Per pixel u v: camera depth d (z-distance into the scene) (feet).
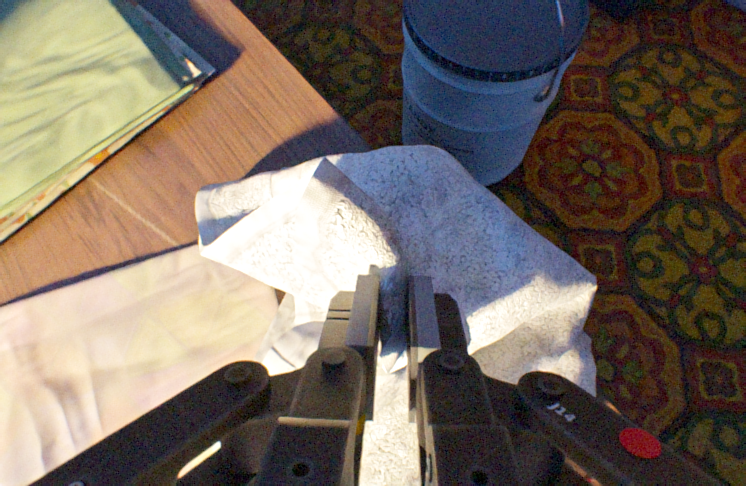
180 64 1.057
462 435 0.232
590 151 3.746
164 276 0.909
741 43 4.082
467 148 3.143
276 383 0.315
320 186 0.433
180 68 1.053
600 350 3.178
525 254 0.682
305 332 0.500
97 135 0.988
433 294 0.399
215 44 1.141
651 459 0.236
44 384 0.842
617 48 4.120
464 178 0.640
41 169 0.963
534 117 2.945
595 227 3.507
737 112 3.826
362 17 4.371
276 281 0.652
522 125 2.985
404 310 0.422
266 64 1.111
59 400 0.831
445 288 0.615
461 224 0.669
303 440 0.229
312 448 0.225
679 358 3.131
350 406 0.273
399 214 0.583
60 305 0.891
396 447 0.680
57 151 0.977
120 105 1.015
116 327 0.877
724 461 2.893
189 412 0.268
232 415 0.270
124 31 1.096
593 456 0.240
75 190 1.008
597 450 0.243
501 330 0.721
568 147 3.768
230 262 0.677
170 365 0.847
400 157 0.607
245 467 0.299
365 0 4.449
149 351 0.858
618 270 3.378
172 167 1.017
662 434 2.962
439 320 0.386
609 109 3.885
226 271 0.909
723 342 3.155
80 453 0.238
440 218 0.647
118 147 1.016
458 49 2.532
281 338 0.504
